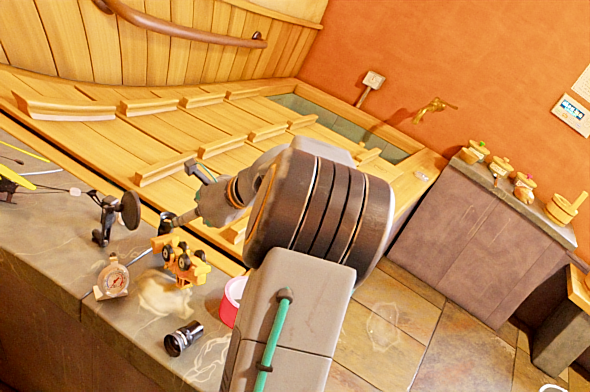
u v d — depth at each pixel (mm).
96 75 1016
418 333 1982
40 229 647
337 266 326
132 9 958
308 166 296
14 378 878
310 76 1998
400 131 2121
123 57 1050
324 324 334
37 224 649
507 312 2263
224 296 745
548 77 1751
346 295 336
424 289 2236
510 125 1966
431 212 2045
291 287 315
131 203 626
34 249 617
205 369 689
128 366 700
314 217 300
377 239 325
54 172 745
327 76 1985
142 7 1030
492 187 1880
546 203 2176
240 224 879
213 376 690
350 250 323
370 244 325
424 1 1656
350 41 1840
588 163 1974
